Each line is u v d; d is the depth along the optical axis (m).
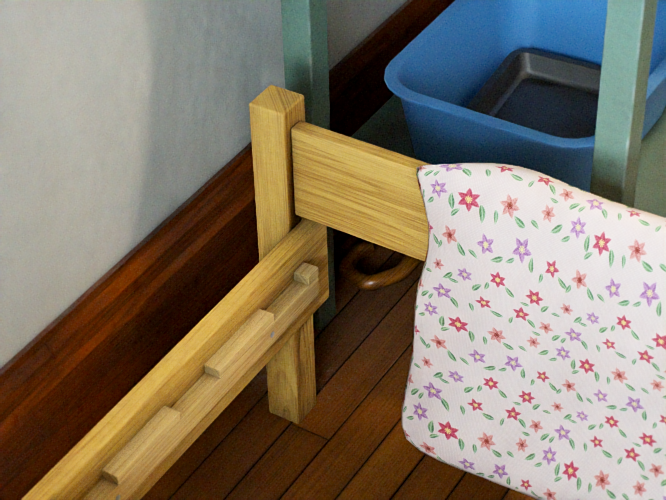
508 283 1.707
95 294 1.870
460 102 2.211
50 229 1.766
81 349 1.860
